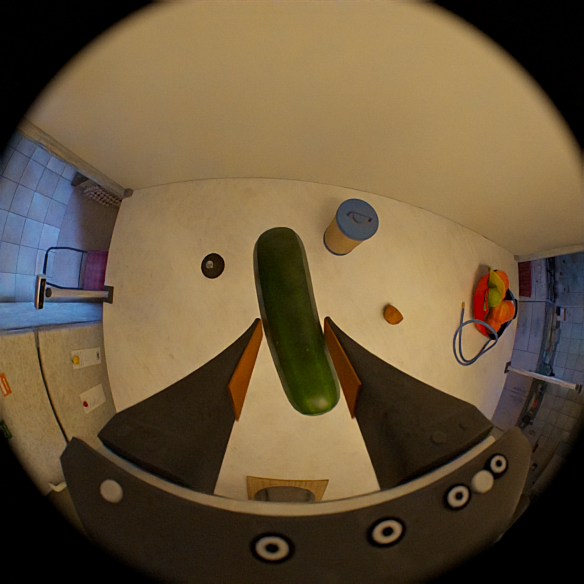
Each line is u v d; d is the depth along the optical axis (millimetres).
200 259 478
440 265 496
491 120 92
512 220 309
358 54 98
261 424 469
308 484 452
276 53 113
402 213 496
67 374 296
